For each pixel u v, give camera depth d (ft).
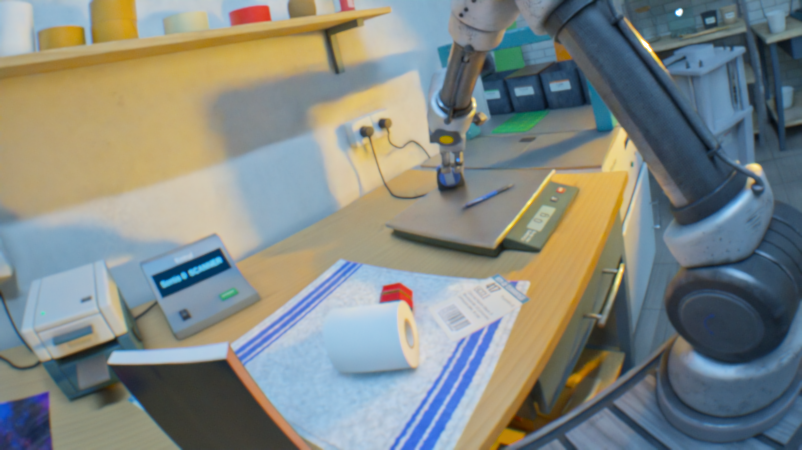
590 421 0.741
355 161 3.551
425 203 2.677
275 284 1.865
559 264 1.724
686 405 0.598
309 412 0.817
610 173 2.663
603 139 3.421
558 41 1.215
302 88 3.300
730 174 0.771
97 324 0.758
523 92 9.298
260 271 2.029
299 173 3.000
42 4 1.517
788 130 6.237
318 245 2.421
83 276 1.008
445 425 0.770
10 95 1.188
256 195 2.592
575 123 4.173
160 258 1.536
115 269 1.415
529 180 2.685
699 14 8.203
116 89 1.902
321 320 1.482
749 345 0.506
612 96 0.995
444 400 0.902
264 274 1.989
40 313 0.570
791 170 4.876
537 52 10.824
